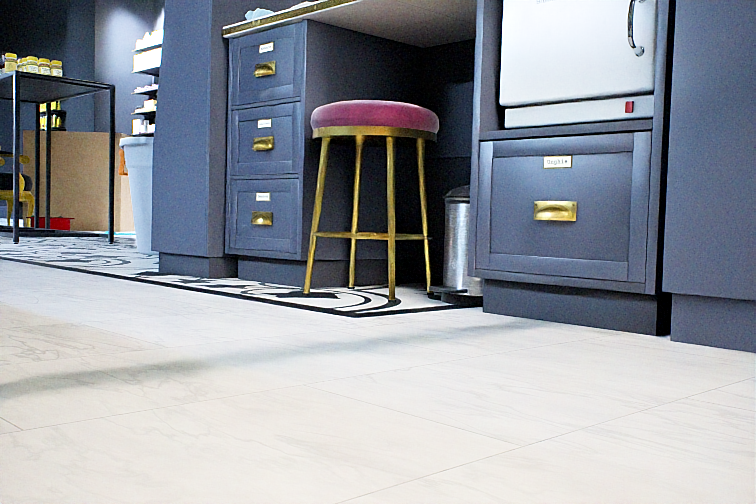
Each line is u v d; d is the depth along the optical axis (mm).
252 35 2350
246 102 2377
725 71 1333
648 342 1405
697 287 1371
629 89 1517
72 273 2526
